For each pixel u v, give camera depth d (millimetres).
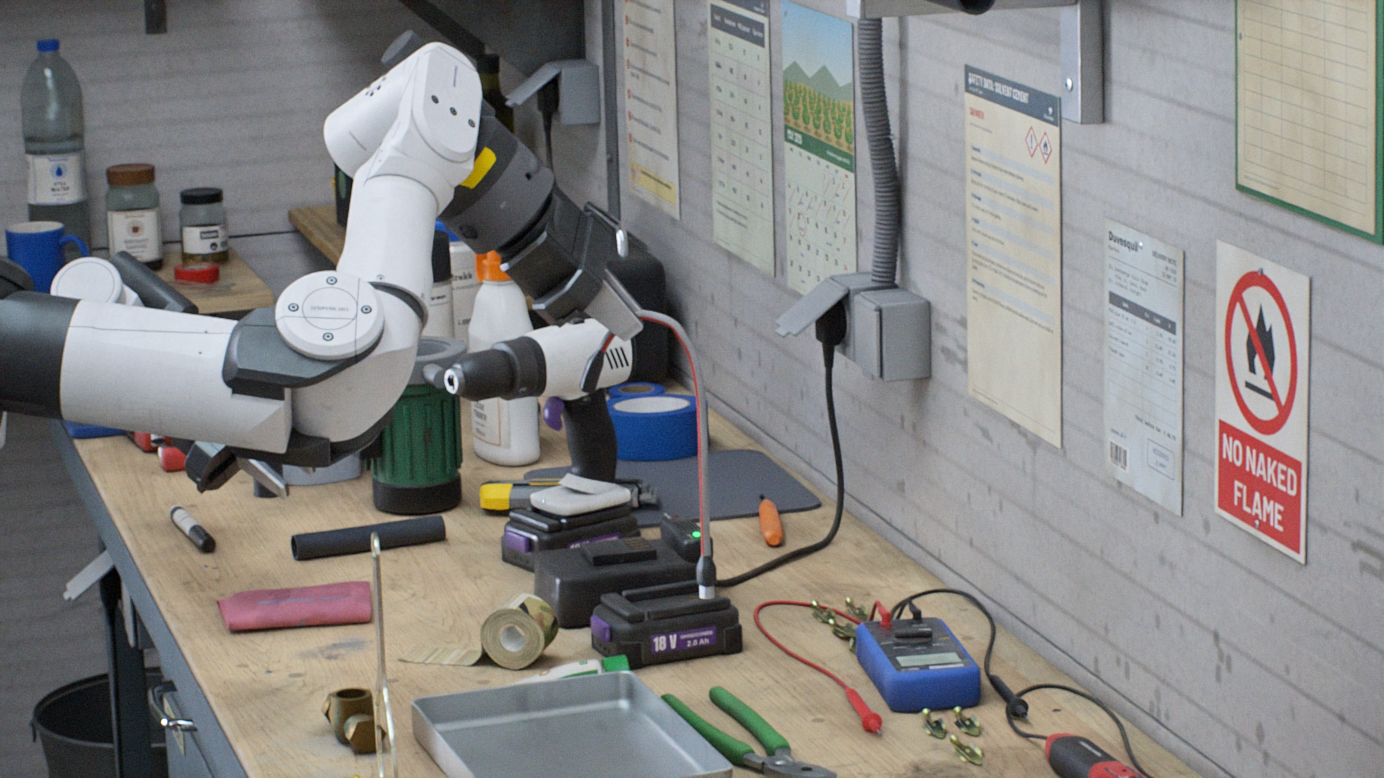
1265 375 2460
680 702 2793
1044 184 2830
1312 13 2325
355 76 4808
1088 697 2808
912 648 2847
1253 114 2432
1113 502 2760
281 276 4840
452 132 2584
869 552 3246
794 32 3418
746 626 3033
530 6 4188
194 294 4492
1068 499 2852
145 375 2429
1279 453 2450
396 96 2612
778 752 2673
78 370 2430
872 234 3261
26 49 4663
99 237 4751
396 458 3401
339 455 2509
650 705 2771
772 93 3514
